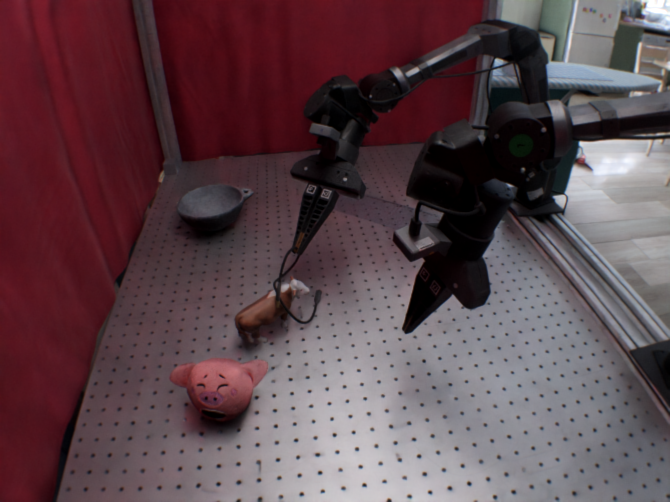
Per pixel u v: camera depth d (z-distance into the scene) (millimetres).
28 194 500
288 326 700
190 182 1122
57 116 594
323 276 806
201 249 875
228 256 855
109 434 528
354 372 624
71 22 619
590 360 625
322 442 532
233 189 961
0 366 408
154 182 1077
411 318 569
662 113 337
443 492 472
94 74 714
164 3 964
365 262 837
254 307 637
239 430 551
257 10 1022
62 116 607
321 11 1051
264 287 779
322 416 564
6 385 411
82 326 618
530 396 579
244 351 657
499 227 934
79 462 489
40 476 429
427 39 1138
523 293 757
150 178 1047
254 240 900
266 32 1058
